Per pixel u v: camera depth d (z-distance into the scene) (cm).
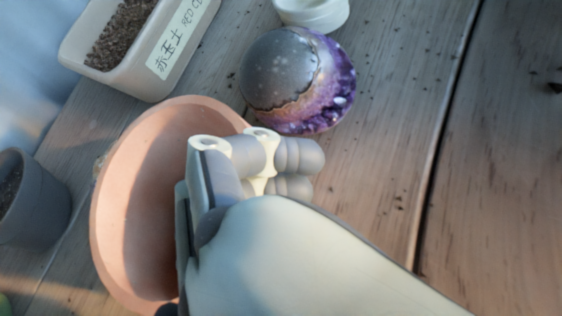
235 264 8.0
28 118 58.8
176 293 26.2
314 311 6.9
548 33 27.9
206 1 46.3
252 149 13.3
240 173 13.0
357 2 37.2
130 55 40.2
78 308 37.5
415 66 30.8
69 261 41.4
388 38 33.3
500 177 25.1
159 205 31.4
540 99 26.2
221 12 48.3
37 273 43.3
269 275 7.5
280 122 29.8
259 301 7.4
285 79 28.8
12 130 56.8
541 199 24.2
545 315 22.7
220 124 28.0
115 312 34.9
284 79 28.9
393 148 28.6
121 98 51.1
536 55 27.5
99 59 51.1
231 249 8.2
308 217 8.0
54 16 60.4
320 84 28.3
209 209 9.7
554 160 24.7
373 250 7.5
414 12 33.2
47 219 42.6
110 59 48.0
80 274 39.6
